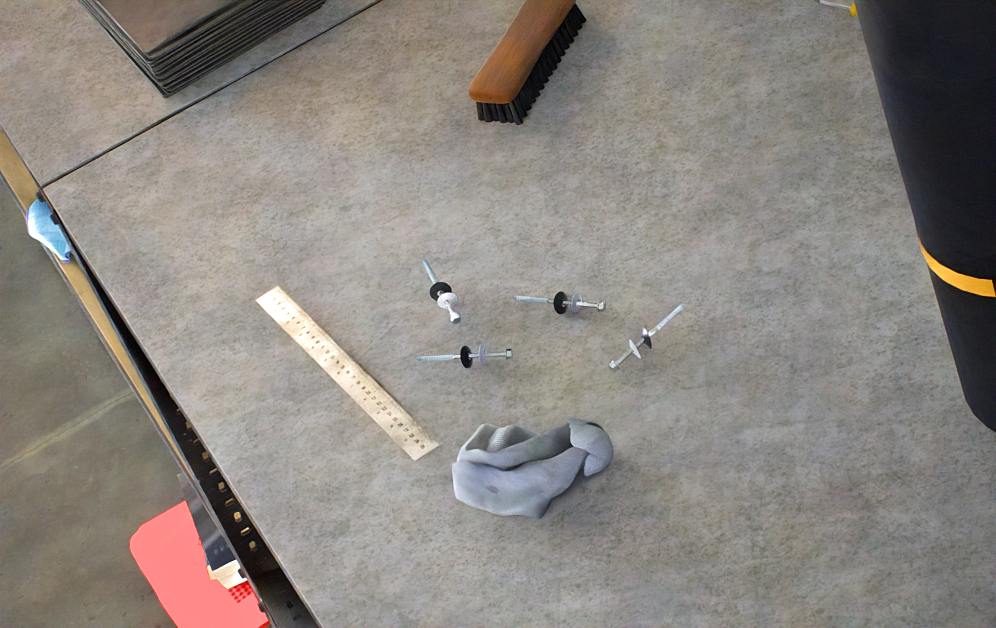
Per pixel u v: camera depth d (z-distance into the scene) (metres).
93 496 3.908
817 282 2.593
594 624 2.378
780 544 2.381
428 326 2.706
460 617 2.428
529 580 2.435
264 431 2.669
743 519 2.413
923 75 2.118
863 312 2.548
